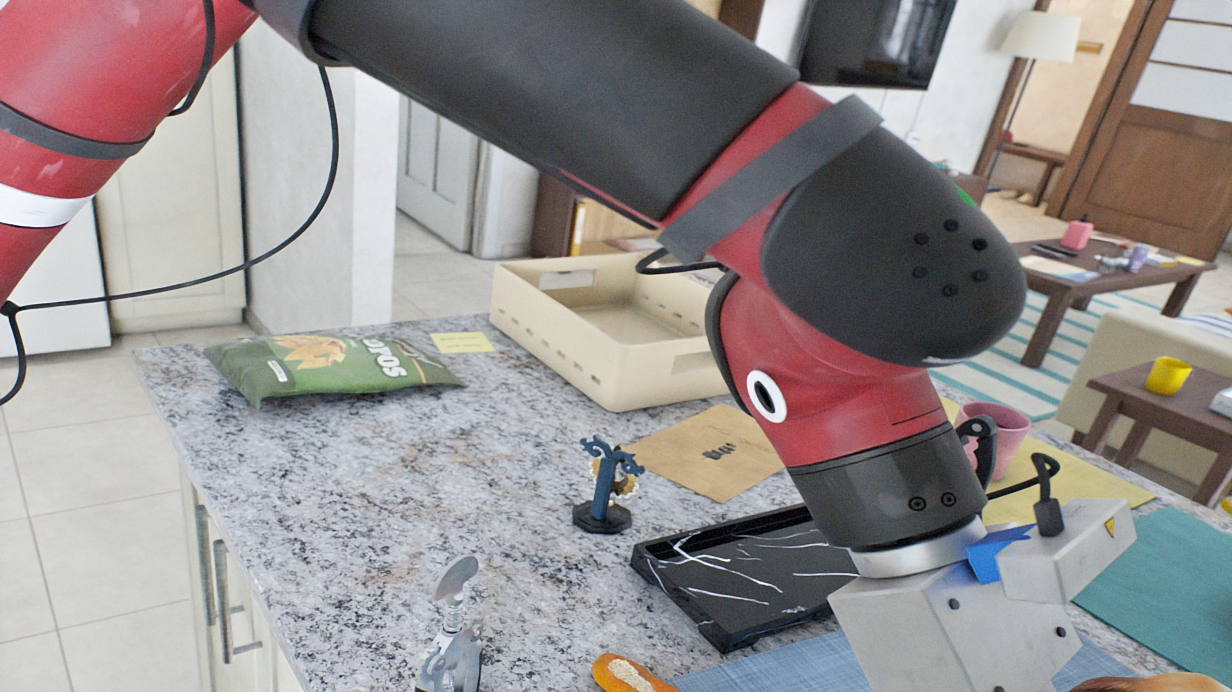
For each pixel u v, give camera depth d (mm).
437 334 1410
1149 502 1170
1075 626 914
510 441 1130
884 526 437
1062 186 6550
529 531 959
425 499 992
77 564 2019
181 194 2927
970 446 1142
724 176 314
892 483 434
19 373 636
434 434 1125
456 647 664
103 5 508
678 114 308
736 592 879
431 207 4563
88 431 2528
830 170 313
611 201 345
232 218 3042
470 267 4175
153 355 1238
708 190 317
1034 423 3285
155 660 1788
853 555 466
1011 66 5524
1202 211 5843
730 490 1078
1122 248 4226
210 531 1270
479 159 4141
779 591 888
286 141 2600
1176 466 2823
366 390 1170
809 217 314
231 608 1124
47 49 515
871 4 4605
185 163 2885
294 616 802
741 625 814
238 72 2859
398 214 4841
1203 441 2358
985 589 445
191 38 529
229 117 2874
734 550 943
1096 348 2958
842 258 319
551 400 1246
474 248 4313
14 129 530
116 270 2940
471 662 704
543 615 840
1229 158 5667
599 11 307
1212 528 1121
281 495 969
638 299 1587
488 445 1115
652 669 791
